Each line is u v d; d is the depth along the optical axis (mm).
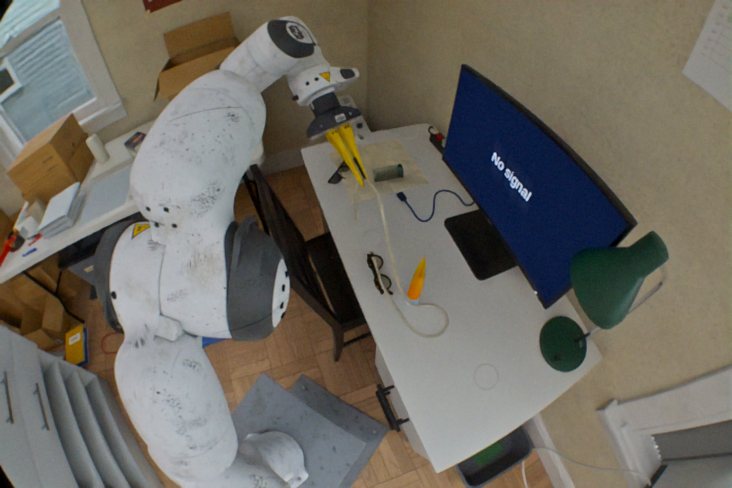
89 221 839
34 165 722
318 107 490
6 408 310
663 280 331
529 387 573
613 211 356
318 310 760
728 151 226
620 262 298
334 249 1136
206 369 209
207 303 209
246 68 382
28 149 714
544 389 566
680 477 303
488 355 625
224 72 236
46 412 480
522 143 519
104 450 671
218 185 209
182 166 178
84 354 1122
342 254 781
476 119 636
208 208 208
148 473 818
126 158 1030
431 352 632
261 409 647
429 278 744
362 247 795
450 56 917
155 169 169
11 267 669
